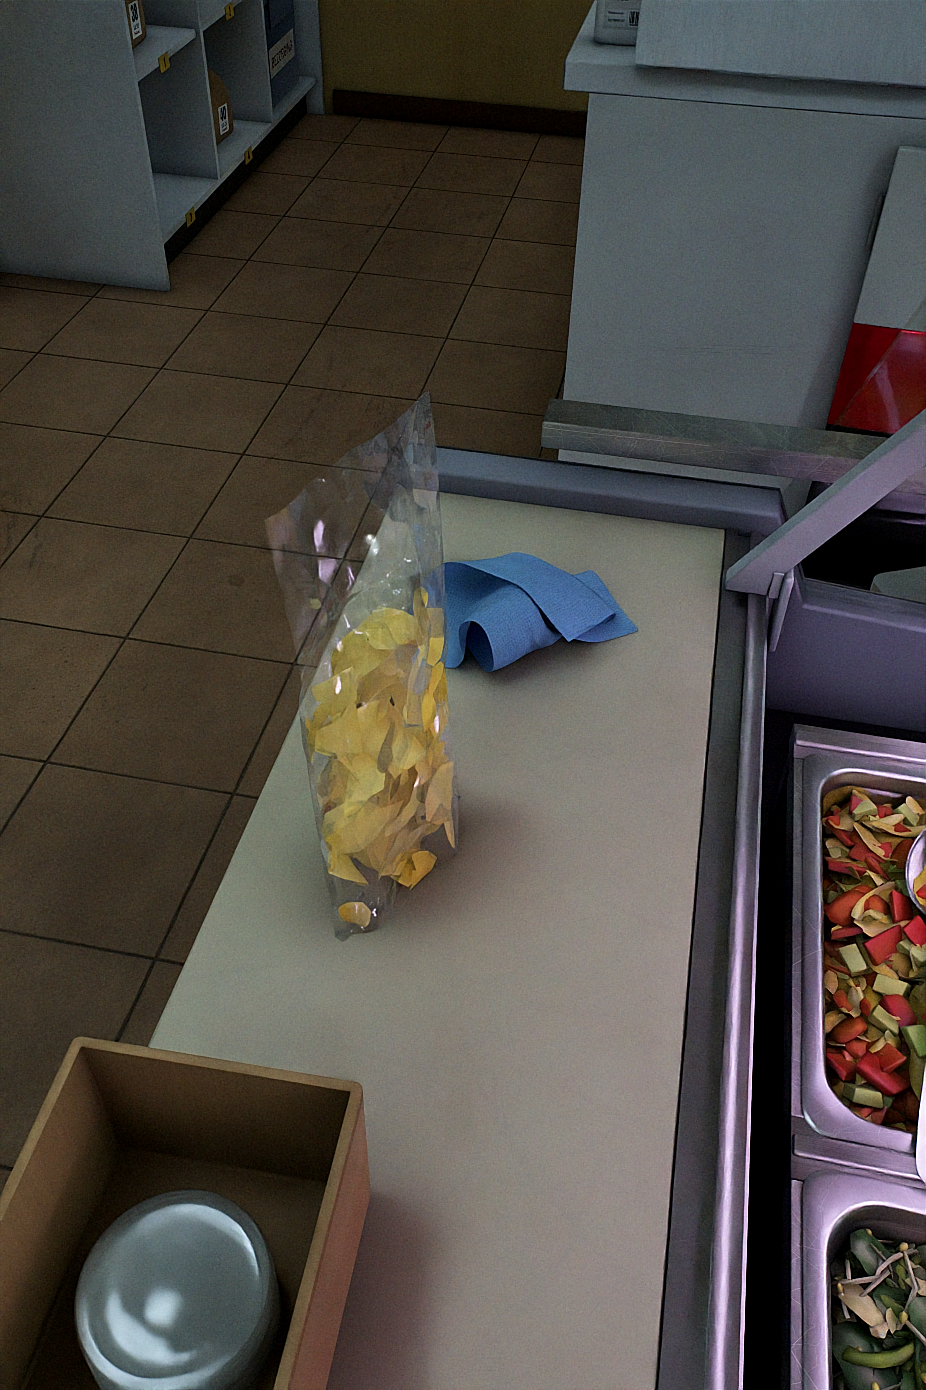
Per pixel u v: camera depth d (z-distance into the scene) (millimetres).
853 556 2114
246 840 765
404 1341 552
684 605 947
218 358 2915
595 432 1035
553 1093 642
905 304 1804
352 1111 521
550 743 833
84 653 2124
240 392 2798
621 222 1842
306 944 708
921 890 855
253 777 1916
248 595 2252
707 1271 583
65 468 2552
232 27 3609
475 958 703
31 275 3223
